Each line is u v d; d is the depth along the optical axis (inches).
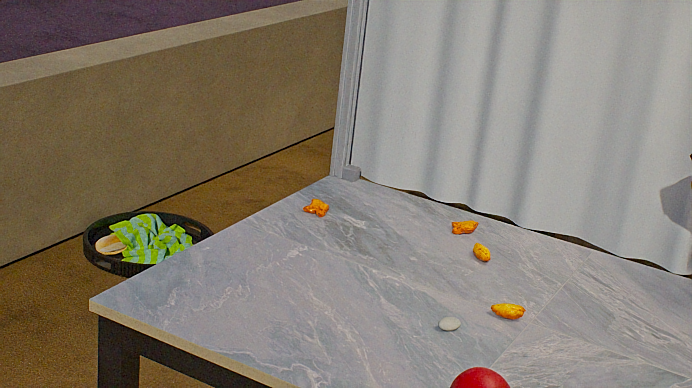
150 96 147.03
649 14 69.83
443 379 56.64
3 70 127.84
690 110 70.45
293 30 175.99
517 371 58.32
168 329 58.48
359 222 76.05
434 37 78.68
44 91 128.35
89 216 142.74
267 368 55.73
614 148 73.91
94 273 132.58
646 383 58.62
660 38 69.68
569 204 77.24
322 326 60.74
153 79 146.54
